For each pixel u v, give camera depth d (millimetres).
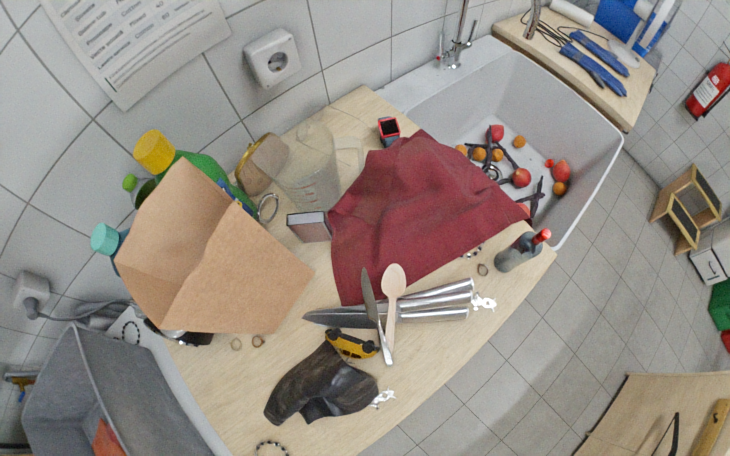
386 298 453
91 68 200
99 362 272
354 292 455
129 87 268
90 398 348
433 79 708
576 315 1249
